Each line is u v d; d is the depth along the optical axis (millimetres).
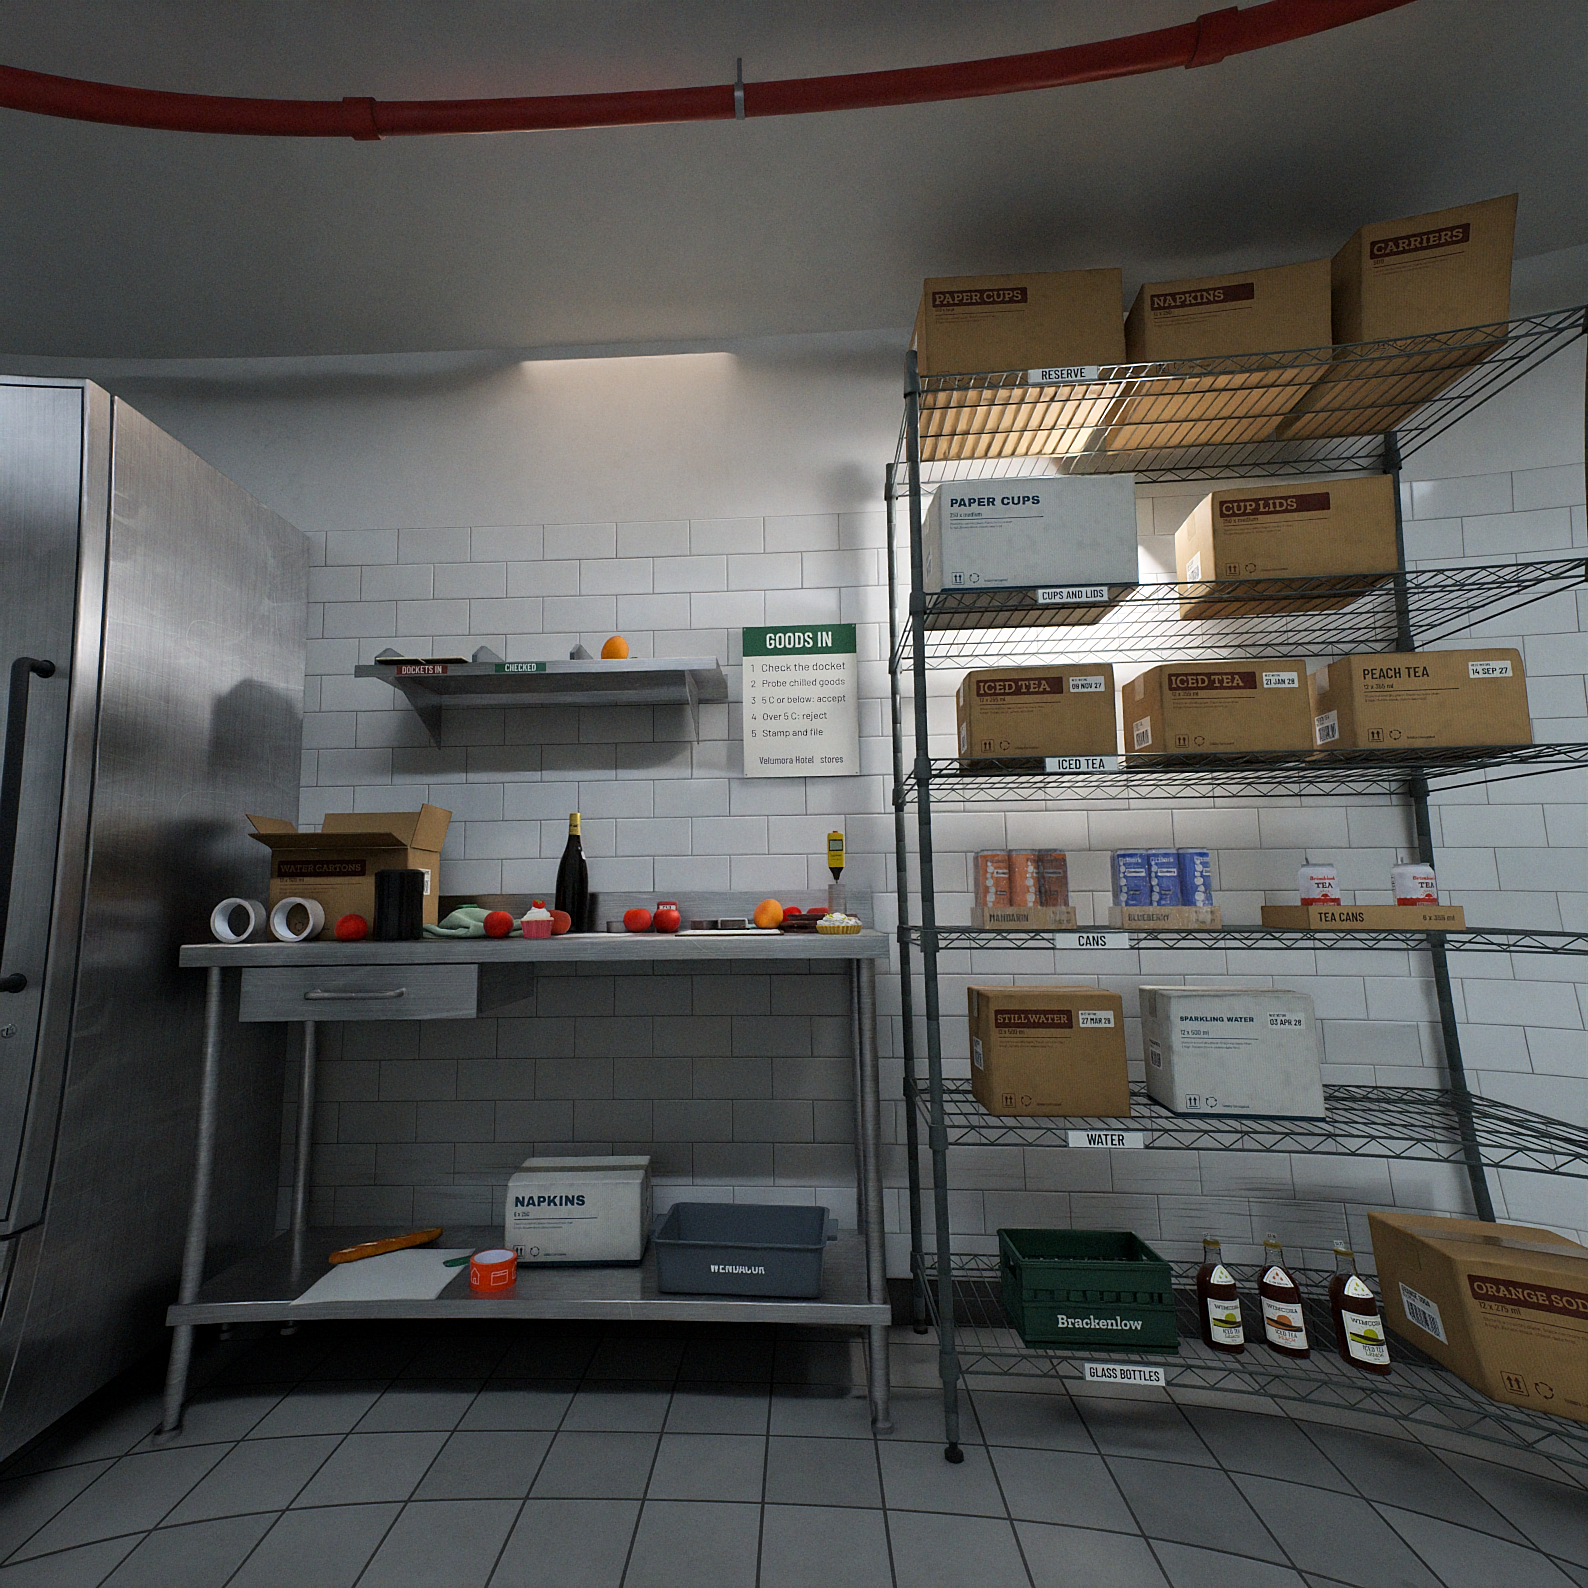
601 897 2504
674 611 2610
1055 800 2443
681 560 2626
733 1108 2439
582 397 2704
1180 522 2541
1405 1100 2185
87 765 1864
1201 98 1983
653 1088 2459
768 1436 1874
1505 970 2357
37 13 1885
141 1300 2020
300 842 2139
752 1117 2433
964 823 2485
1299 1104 1915
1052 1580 1532
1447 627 2462
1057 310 2144
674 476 2657
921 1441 1858
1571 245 2551
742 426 2660
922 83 1794
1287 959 2391
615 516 2655
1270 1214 2325
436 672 2287
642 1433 1889
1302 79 1978
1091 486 2037
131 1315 1997
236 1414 2039
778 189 2156
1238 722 1998
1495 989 2354
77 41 1913
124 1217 1962
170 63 1916
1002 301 2152
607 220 2244
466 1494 1727
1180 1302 2314
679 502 2647
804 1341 2266
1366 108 2063
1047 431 2320
